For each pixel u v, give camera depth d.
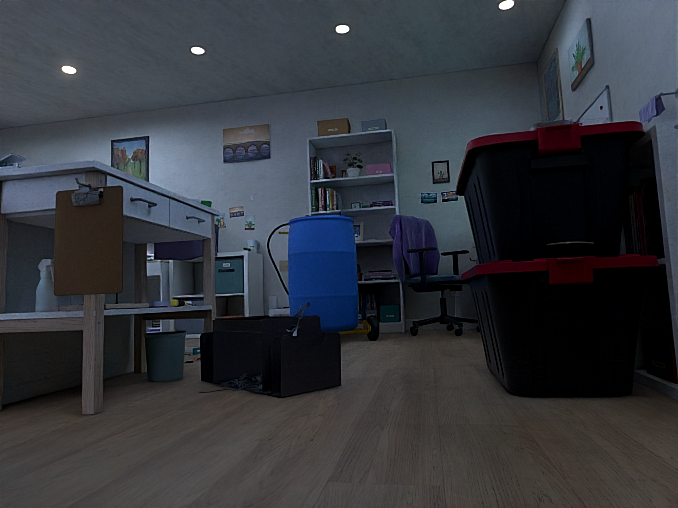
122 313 1.472
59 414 1.346
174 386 1.740
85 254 1.365
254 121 4.707
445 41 3.839
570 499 0.671
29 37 3.557
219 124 4.778
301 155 4.578
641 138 1.348
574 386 1.306
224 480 0.794
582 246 1.333
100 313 1.373
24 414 1.364
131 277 2.199
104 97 4.616
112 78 4.241
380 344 3.015
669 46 2.035
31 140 5.203
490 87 4.287
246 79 4.358
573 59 3.200
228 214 4.669
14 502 0.736
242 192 4.662
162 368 1.863
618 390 1.286
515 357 1.335
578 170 1.326
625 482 0.722
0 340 1.432
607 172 1.312
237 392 1.575
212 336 1.840
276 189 4.596
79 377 1.852
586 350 1.297
